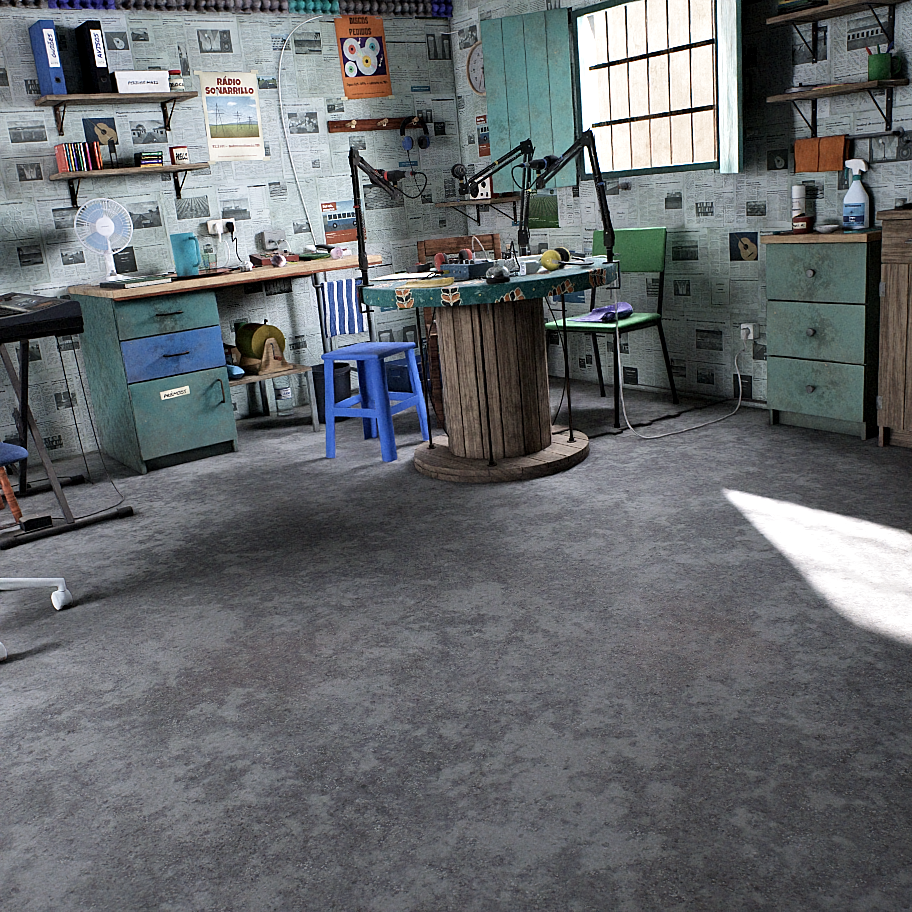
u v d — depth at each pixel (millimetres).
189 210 4788
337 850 1663
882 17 3496
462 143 5631
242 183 4924
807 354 3811
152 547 3279
